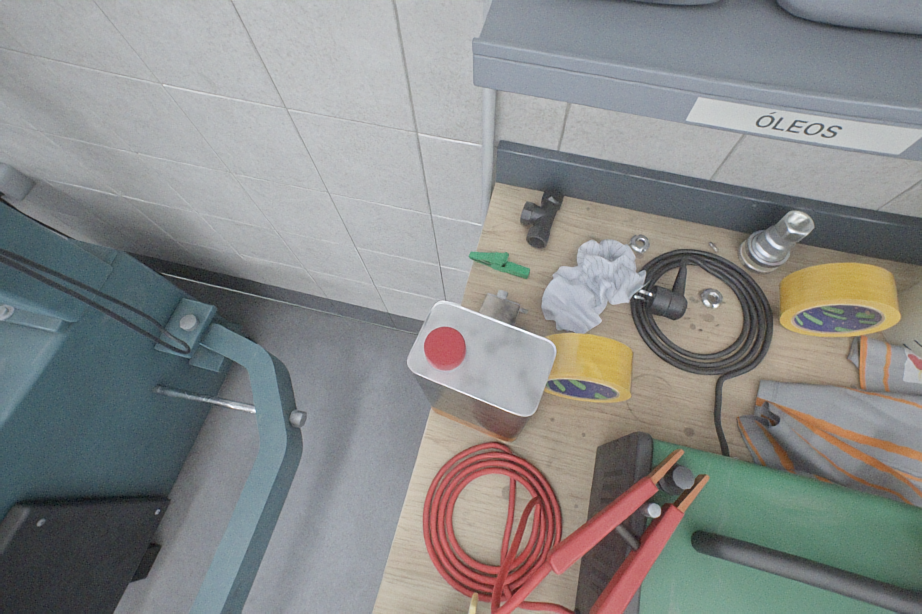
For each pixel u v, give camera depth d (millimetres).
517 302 579
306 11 494
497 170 627
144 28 577
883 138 233
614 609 301
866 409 505
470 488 491
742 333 554
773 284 587
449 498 487
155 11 548
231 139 750
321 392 1436
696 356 542
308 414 1409
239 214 1006
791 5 248
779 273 594
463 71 514
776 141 497
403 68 531
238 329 1247
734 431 513
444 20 463
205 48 580
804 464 483
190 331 1096
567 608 419
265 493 976
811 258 602
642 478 345
